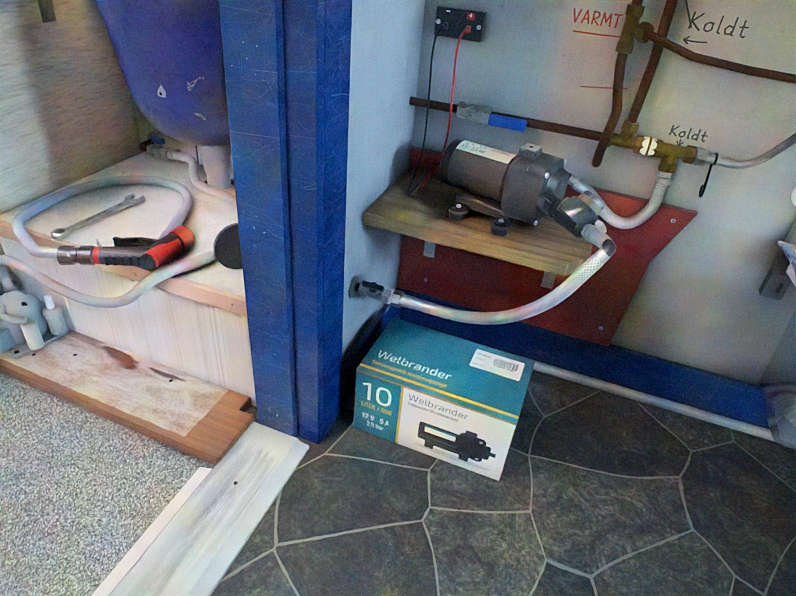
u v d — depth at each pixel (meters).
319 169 0.657
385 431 0.947
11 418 0.923
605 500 0.883
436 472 0.906
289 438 0.923
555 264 0.784
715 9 0.739
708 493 0.908
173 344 0.989
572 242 0.829
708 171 0.825
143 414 0.926
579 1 0.796
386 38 0.769
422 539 0.804
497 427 0.840
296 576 0.743
